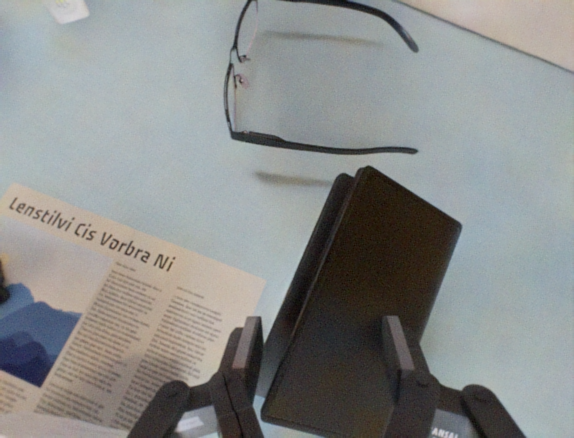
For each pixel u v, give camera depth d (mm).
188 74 326
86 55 331
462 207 287
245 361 154
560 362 250
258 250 273
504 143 307
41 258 269
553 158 303
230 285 264
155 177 292
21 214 280
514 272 271
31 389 240
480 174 297
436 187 293
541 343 254
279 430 235
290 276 267
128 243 274
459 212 286
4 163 294
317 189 291
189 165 296
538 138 309
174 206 284
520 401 242
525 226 283
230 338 174
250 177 293
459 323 258
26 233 275
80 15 339
